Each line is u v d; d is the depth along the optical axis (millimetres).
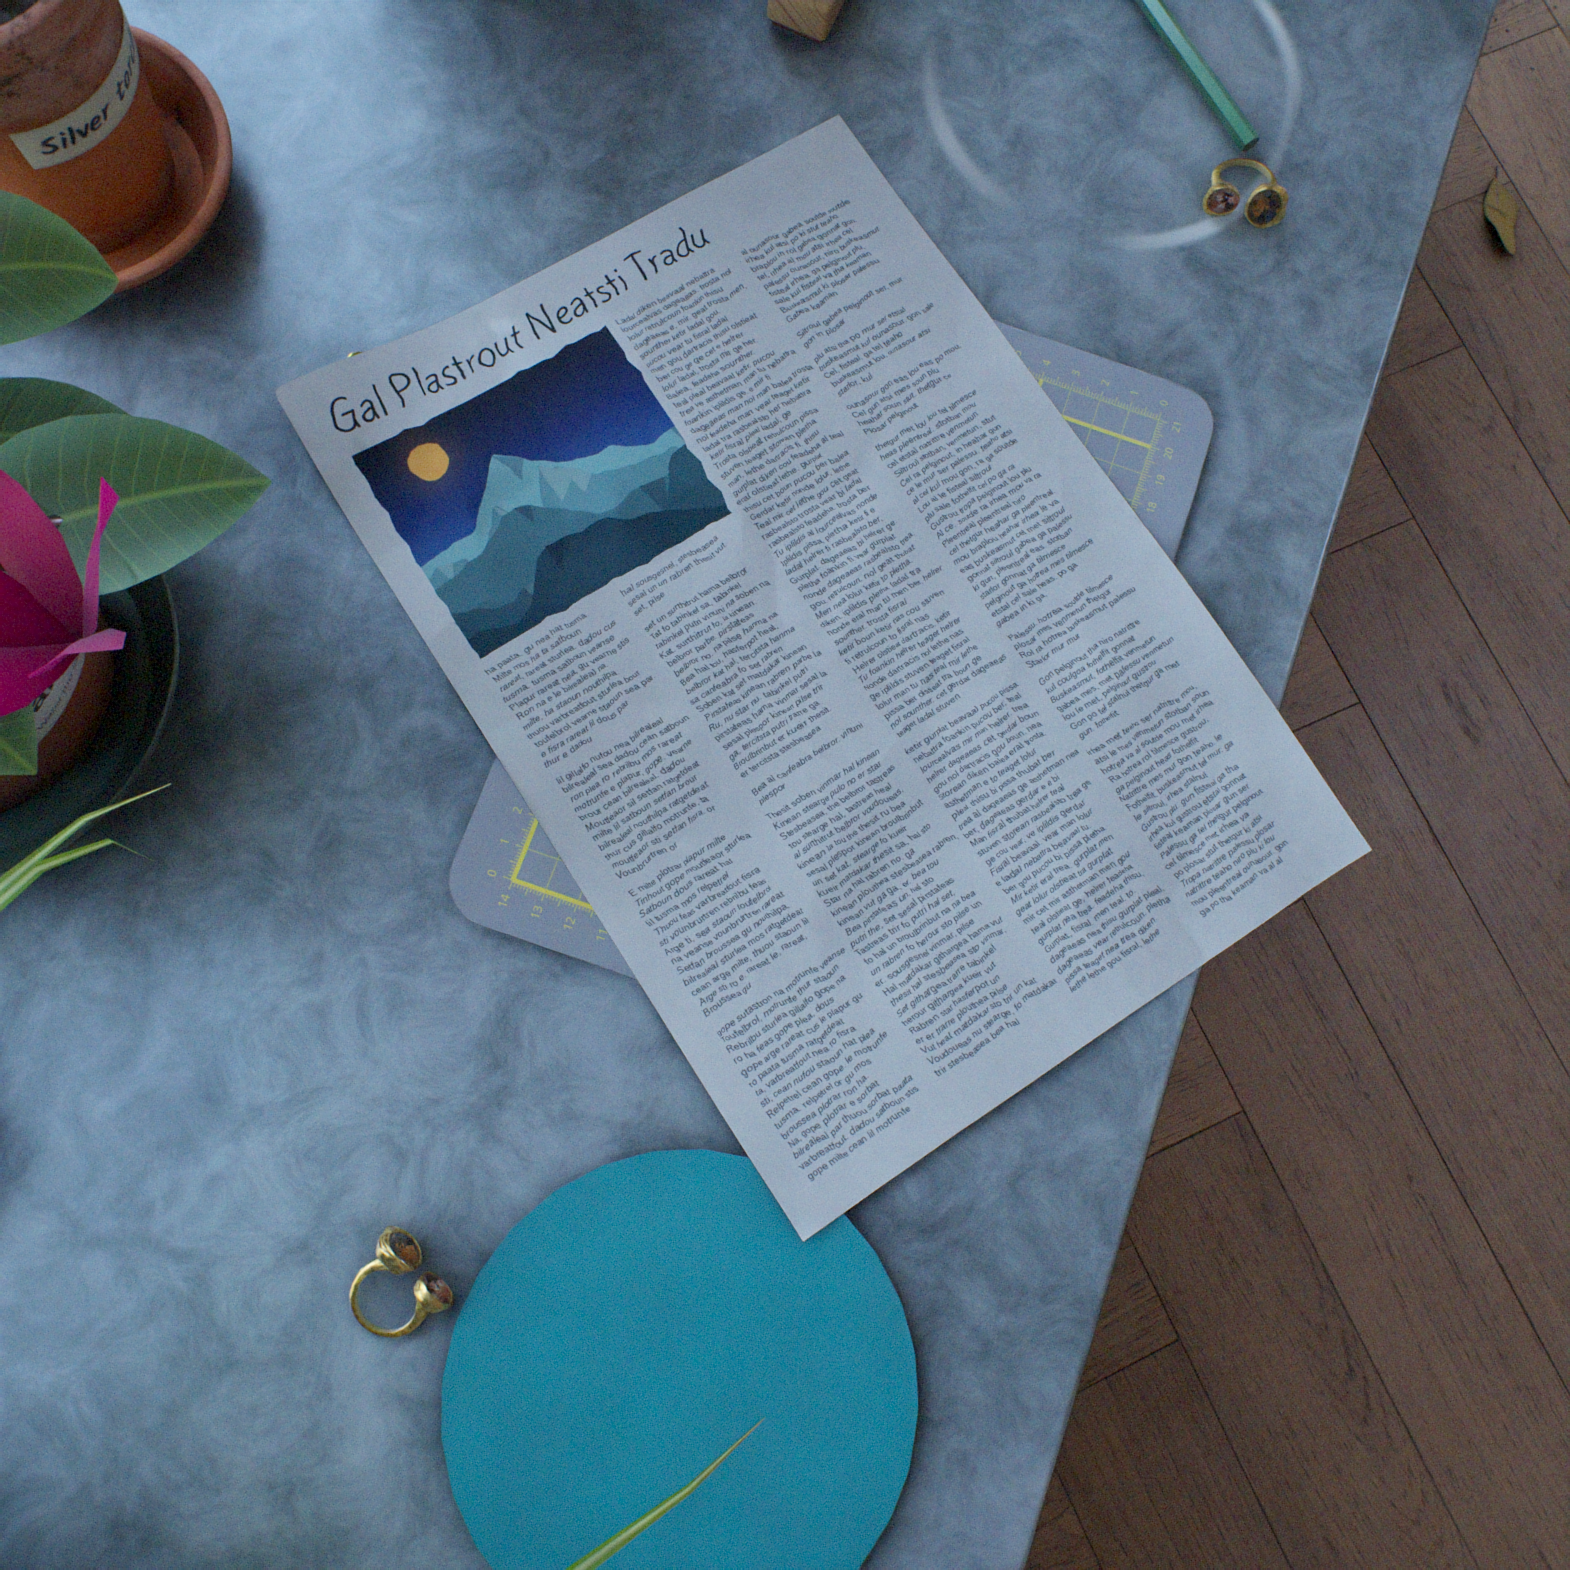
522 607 466
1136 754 470
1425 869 1396
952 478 486
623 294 494
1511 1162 1338
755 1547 407
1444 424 1505
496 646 463
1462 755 1425
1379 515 1476
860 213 509
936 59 526
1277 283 516
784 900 450
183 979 435
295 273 489
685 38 521
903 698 468
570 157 507
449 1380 411
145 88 449
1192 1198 1310
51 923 436
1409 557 1468
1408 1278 1308
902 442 488
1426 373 1517
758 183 508
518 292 493
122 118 436
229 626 460
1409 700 1434
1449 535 1477
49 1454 404
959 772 463
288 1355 414
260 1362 413
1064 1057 446
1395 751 1420
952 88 524
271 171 497
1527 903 1395
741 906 449
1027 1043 446
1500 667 1449
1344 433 504
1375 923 1380
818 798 458
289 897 443
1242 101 532
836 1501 411
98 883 440
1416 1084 1348
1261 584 489
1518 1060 1360
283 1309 417
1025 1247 435
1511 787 1421
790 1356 419
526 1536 403
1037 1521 420
